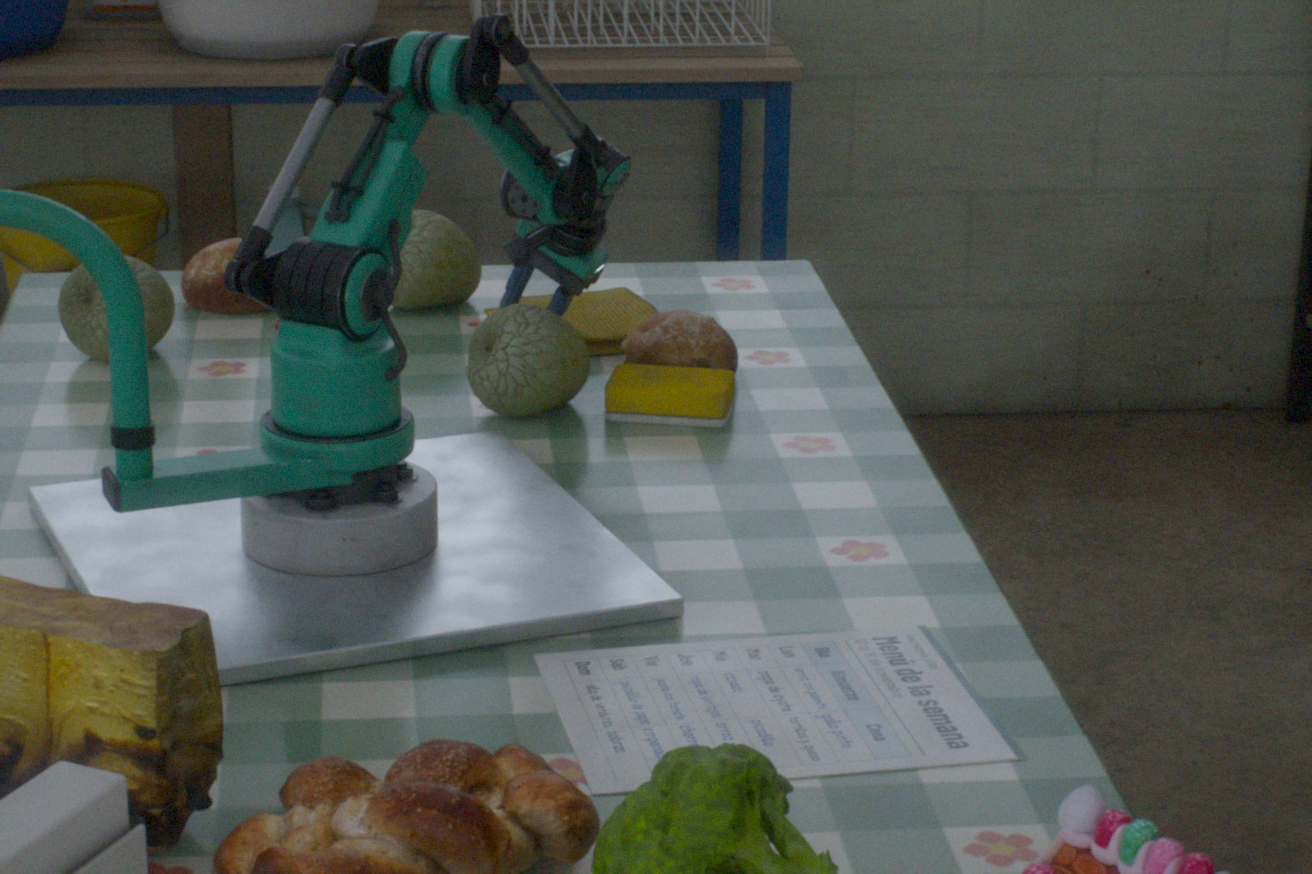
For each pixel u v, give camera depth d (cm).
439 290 263.0
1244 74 446.1
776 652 190.2
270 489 196.1
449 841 153.4
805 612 197.3
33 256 396.2
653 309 258.0
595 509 216.2
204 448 228.3
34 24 379.0
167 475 193.1
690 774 142.3
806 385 246.0
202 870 160.1
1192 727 348.4
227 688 183.9
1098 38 441.5
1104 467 438.8
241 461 196.0
